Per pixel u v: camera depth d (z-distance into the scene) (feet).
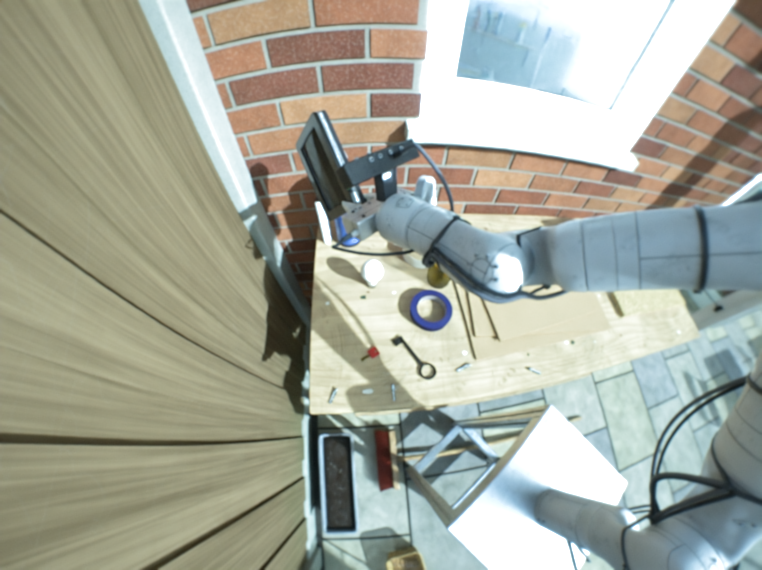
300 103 1.670
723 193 2.287
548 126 1.983
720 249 0.299
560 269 0.620
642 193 2.475
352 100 1.700
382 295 2.280
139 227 0.986
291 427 3.199
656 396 4.011
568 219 2.888
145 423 0.926
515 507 1.313
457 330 2.105
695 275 0.356
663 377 4.222
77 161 0.606
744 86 1.078
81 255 0.685
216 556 1.060
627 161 1.952
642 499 2.959
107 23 0.566
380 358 1.987
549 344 2.003
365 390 1.855
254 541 1.529
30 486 0.362
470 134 1.876
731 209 0.279
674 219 0.380
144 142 0.976
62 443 0.509
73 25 0.461
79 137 0.594
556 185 2.482
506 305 2.147
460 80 1.737
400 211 1.042
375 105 1.752
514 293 0.740
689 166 1.986
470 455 3.829
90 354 0.680
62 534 0.394
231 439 1.705
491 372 1.910
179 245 1.323
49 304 0.532
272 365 2.862
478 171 2.363
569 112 1.885
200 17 0.990
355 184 0.948
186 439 1.202
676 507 0.471
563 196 2.627
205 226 1.662
